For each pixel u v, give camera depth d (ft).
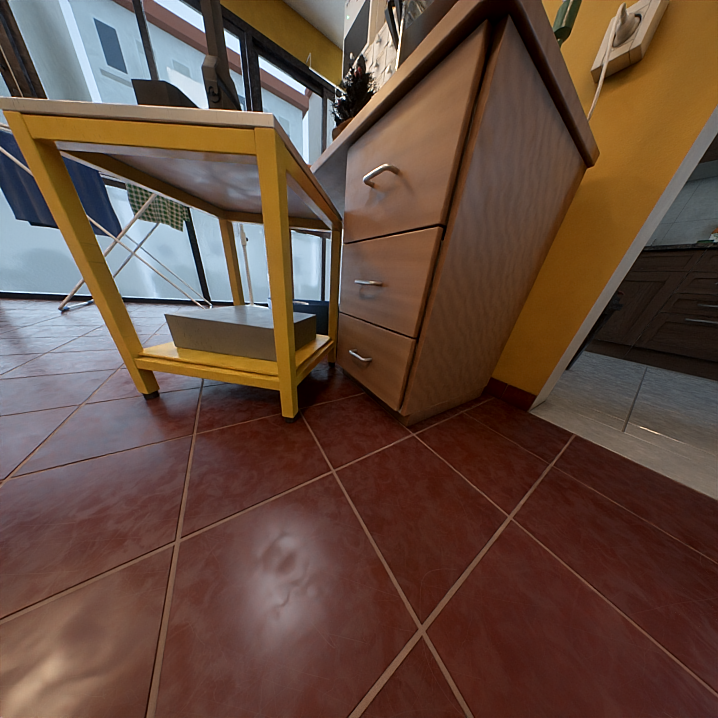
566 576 0.975
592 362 5.191
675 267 4.753
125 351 1.648
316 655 0.695
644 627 0.843
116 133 1.026
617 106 1.590
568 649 0.767
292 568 0.896
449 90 0.996
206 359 1.719
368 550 0.987
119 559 0.862
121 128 1.014
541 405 2.628
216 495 1.147
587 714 0.647
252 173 1.395
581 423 2.316
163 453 1.362
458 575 0.935
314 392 2.312
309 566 0.908
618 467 1.714
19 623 0.690
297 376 1.712
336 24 5.467
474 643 0.756
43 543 0.883
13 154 3.449
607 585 0.960
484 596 0.878
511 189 1.274
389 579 0.897
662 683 0.718
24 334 2.940
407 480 1.374
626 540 1.163
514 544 1.080
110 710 0.574
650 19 1.347
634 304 5.330
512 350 2.468
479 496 1.321
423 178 1.191
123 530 0.955
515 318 2.181
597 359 5.584
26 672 0.612
